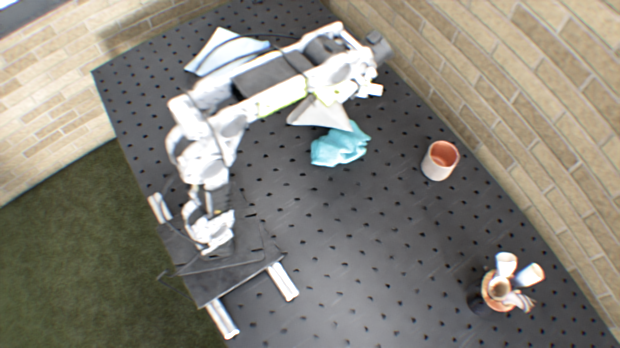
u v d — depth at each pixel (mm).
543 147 909
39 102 1400
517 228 962
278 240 936
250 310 861
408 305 874
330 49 551
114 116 1082
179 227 893
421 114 1109
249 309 862
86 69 1443
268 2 1306
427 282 899
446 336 842
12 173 1577
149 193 978
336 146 1004
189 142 533
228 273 861
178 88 1135
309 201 982
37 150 1589
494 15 842
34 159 1616
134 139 1048
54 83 1384
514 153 1023
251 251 875
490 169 1154
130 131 1060
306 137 1063
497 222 969
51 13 1108
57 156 1708
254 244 882
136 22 1419
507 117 982
